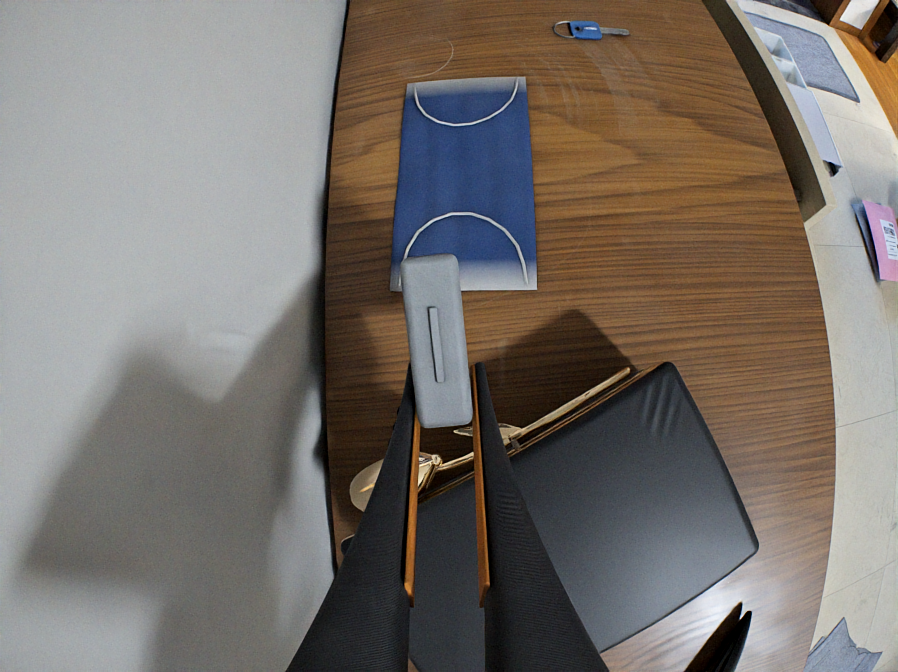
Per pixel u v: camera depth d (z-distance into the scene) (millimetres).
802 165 298
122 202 128
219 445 185
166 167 152
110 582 101
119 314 129
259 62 221
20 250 81
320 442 298
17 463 76
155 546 129
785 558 219
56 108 85
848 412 996
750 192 263
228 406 196
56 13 68
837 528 938
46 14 63
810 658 844
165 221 155
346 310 291
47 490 85
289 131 270
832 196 275
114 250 125
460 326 131
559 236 278
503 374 270
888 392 968
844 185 1098
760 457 236
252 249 227
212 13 163
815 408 233
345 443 277
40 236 89
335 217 303
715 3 345
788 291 249
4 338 76
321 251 325
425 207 292
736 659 194
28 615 60
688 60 287
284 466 244
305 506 262
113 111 114
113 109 114
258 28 213
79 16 80
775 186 260
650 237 269
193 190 173
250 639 172
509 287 276
